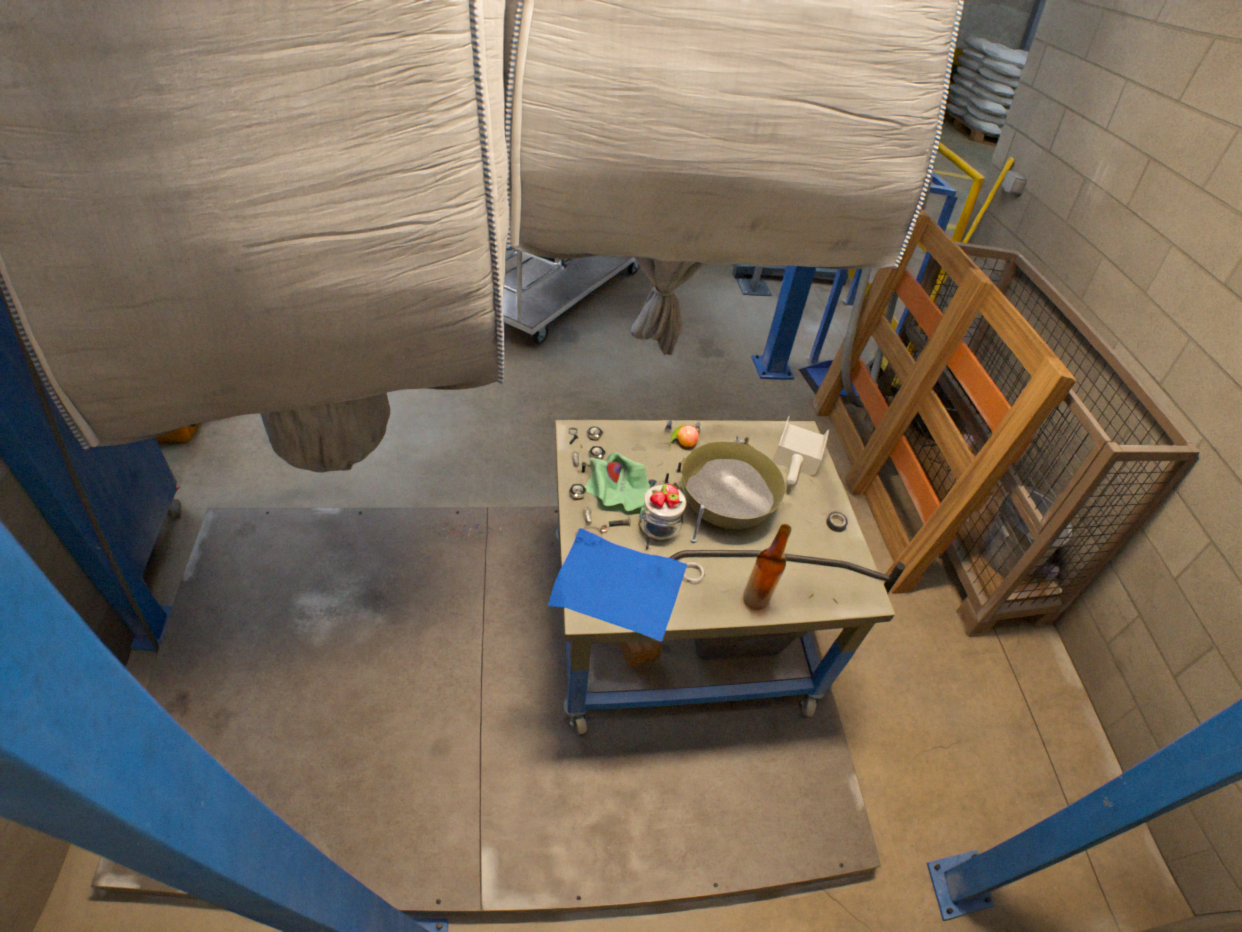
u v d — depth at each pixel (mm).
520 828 1642
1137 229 1870
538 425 2877
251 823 568
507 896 1509
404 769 1718
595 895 1534
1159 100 1690
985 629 2260
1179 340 1741
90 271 901
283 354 1152
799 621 1518
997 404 2011
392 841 1571
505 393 3008
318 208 980
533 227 1488
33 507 1443
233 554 2149
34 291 895
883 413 2663
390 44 867
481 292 1240
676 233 1525
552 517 2420
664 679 1850
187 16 699
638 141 1283
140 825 378
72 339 977
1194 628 1673
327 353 1195
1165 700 1757
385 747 1756
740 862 1622
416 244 1106
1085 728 2022
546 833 1640
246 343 1098
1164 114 1681
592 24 1127
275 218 955
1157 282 1811
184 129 804
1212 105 1517
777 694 1863
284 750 1701
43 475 1374
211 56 750
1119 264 1973
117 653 1815
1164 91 1666
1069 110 2103
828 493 1823
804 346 3513
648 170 1335
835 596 1576
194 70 753
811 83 1217
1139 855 1686
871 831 1695
